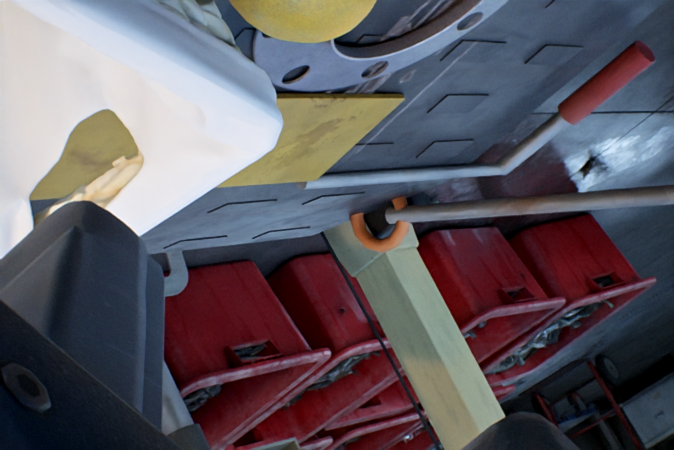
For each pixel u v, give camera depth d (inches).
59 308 4.53
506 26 35.38
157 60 16.15
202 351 121.68
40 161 20.76
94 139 29.65
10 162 20.69
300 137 34.87
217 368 121.43
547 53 38.33
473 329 168.20
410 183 42.94
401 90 35.91
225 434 140.58
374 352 148.57
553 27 36.95
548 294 168.37
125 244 5.45
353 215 46.45
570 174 160.74
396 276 101.77
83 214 5.59
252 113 18.72
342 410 156.41
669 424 354.88
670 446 374.00
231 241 44.98
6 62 20.98
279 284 139.97
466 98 38.50
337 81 33.11
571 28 37.63
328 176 38.56
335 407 156.94
